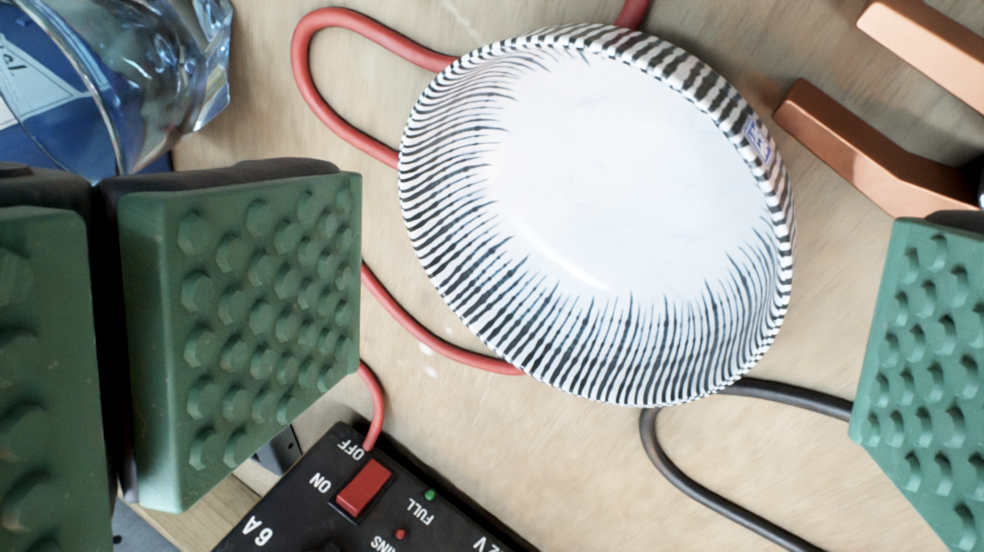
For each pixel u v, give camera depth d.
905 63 0.141
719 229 0.179
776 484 0.234
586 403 0.264
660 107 0.170
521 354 0.203
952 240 0.055
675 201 0.184
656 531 0.289
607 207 0.197
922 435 0.055
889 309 0.063
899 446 0.060
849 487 0.216
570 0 0.172
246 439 0.055
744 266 0.174
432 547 0.338
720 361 0.167
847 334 0.185
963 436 0.050
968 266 0.052
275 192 0.057
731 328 0.173
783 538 0.241
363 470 0.348
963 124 0.142
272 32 0.239
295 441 0.454
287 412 0.062
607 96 0.176
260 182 0.057
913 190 0.140
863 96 0.149
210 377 0.050
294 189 0.060
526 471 0.319
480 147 0.196
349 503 0.331
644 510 0.285
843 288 0.178
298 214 0.061
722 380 0.162
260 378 0.057
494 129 0.193
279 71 0.249
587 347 0.204
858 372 0.190
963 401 0.051
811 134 0.145
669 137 0.174
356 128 0.244
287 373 0.061
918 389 0.056
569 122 0.187
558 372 0.199
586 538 0.325
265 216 0.054
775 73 0.156
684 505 0.268
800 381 0.203
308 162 0.067
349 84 0.233
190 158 0.319
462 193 0.202
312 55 0.235
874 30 0.128
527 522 0.348
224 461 0.054
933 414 0.055
